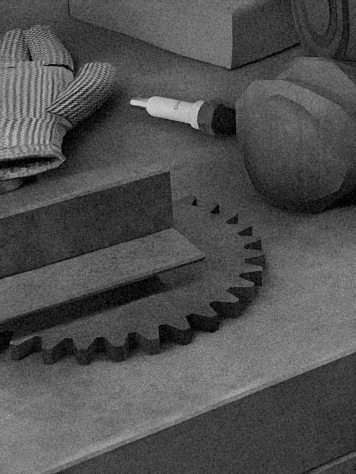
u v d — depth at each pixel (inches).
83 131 27.02
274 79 23.76
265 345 19.13
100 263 19.86
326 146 21.89
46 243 19.72
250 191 23.89
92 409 17.95
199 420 15.08
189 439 15.11
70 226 19.81
